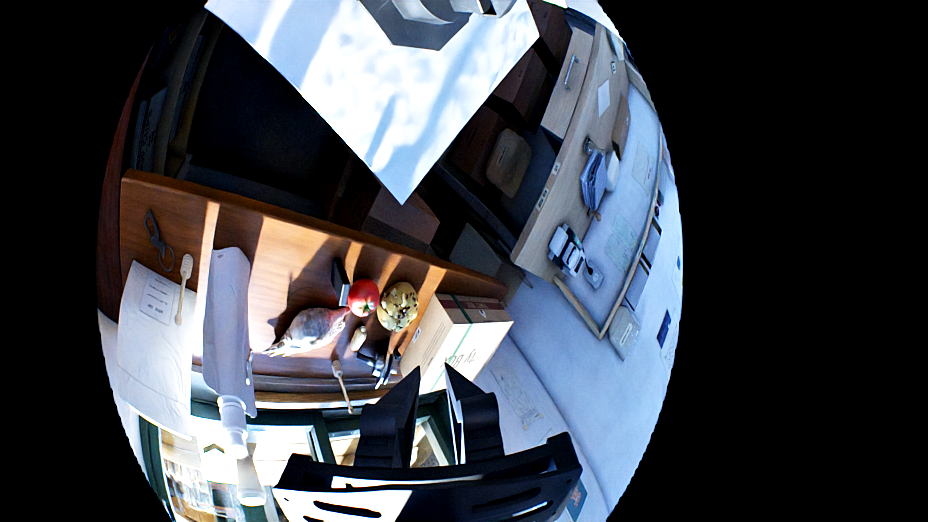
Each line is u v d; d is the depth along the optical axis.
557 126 0.723
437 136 0.467
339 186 1.103
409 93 0.403
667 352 0.512
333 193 1.129
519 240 0.825
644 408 0.597
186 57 0.437
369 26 0.320
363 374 0.663
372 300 0.476
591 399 0.928
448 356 0.626
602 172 0.757
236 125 1.017
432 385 0.670
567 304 1.140
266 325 0.457
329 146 1.265
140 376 0.197
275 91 1.032
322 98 0.351
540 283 1.288
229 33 0.766
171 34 0.295
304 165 1.284
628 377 0.760
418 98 0.414
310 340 0.449
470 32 0.378
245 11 0.228
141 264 0.273
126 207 0.218
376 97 0.385
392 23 0.322
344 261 0.468
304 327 0.444
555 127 0.730
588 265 1.028
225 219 0.333
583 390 0.979
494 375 1.010
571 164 0.730
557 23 0.810
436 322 0.605
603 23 0.095
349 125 0.391
